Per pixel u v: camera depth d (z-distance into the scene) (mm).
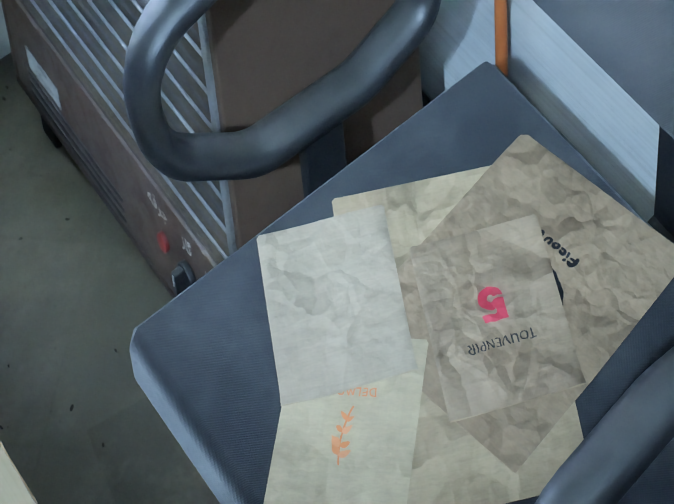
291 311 1806
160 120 1779
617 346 1751
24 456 2343
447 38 2412
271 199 2127
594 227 1839
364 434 1714
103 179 2477
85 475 2319
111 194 2466
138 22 1765
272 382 1760
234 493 1703
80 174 2624
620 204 1854
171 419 1779
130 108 1775
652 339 1754
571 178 1878
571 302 1786
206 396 1756
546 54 2219
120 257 2527
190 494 2291
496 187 1878
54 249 2545
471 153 1912
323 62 2093
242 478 1700
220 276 1841
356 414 1728
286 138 1898
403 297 1805
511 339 1763
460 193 1879
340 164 1976
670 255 1809
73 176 2622
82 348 2439
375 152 1923
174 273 2289
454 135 1929
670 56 1704
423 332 1778
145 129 1777
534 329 1768
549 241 1833
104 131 2399
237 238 2123
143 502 2289
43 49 2500
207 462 1729
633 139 2124
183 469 2314
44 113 2608
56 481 2317
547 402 1718
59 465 2331
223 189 2094
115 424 2362
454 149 1917
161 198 2301
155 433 2350
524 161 1896
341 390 1745
